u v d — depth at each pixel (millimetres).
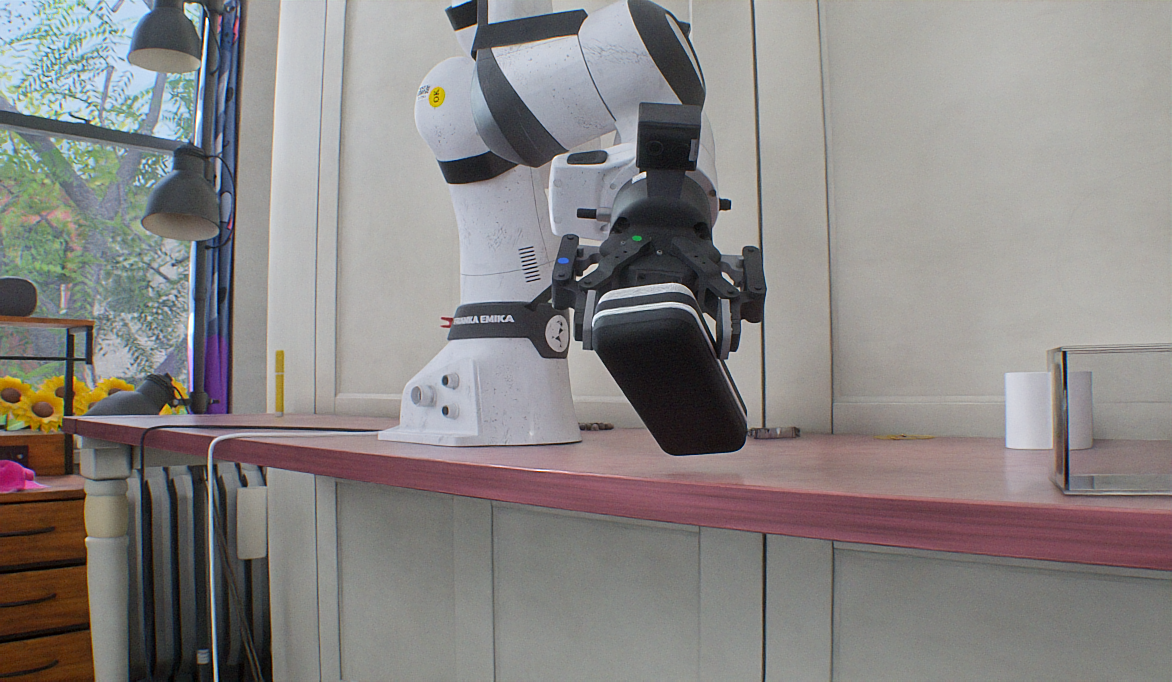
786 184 1039
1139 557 372
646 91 683
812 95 1018
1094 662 788
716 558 1084
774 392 1040
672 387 551
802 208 1023
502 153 731
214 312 2303
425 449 815
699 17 1133
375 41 1663
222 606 2113
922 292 928
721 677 1070
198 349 1873
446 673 1444
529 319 879
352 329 1667
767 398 1046
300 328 1790
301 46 1852
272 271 1885
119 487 1454
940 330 913
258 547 2085
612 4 688
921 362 926
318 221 1759
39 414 1963
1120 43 794
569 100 689
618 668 1192
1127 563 375
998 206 875
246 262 2376
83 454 1450
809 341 1011
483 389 863
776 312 1042
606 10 684
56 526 1629
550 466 648
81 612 1652
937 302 916
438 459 716
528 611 1316
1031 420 701
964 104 901
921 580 913
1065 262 827
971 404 880
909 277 939
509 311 875
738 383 1074
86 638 1654
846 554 974
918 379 927
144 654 1896
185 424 1255
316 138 1782
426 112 843
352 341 1666
